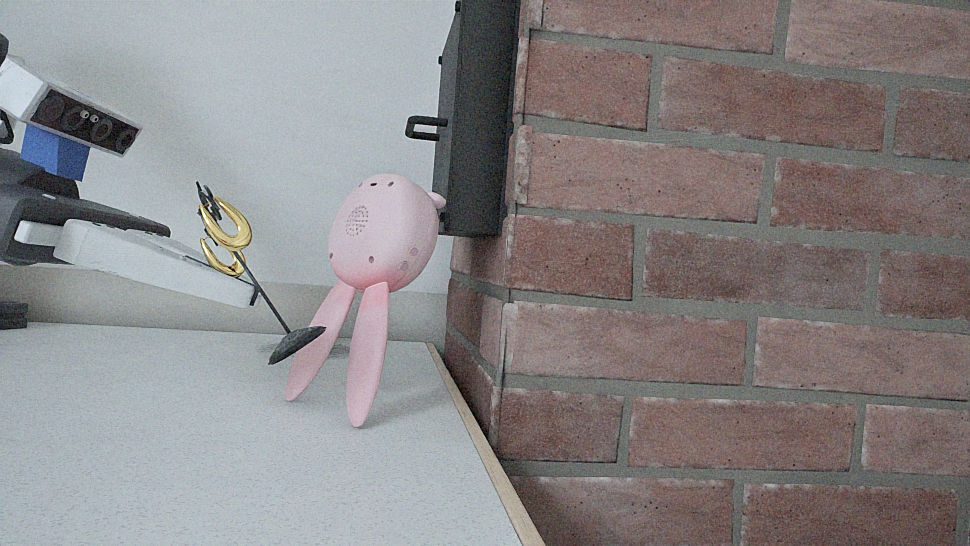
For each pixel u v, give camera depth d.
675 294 0.543
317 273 0.911
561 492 0.532
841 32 0.555
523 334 0.522
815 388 0.565
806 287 0.561
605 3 0.522
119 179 0.822
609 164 0.528
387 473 0.377
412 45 0.785
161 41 0.755
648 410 0.542
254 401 0.520
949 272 0.581
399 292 0.937
